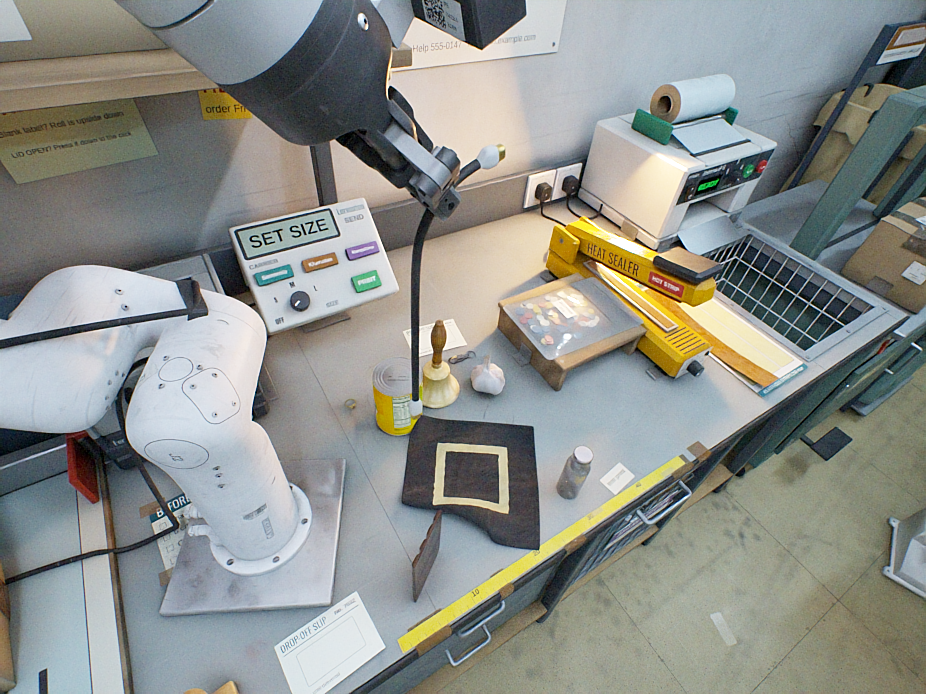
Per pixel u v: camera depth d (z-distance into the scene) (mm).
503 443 757
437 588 605
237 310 473
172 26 168
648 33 1140
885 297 1232
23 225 728
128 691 503
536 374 866
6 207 703
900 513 1679
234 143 812
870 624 1419
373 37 206
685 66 1280
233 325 459
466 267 1074
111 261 827
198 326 440
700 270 770
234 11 163
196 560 595
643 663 1310
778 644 1365
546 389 843
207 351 424
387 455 731
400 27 231
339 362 854
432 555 592
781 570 1512
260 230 755
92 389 384
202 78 425
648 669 1301
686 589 1452
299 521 627
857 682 1313
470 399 816
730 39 1307
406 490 687
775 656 1343
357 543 636
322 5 180
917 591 1482
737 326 991
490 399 819
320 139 223
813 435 1890
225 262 900
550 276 1062
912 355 1737
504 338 925
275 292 753
